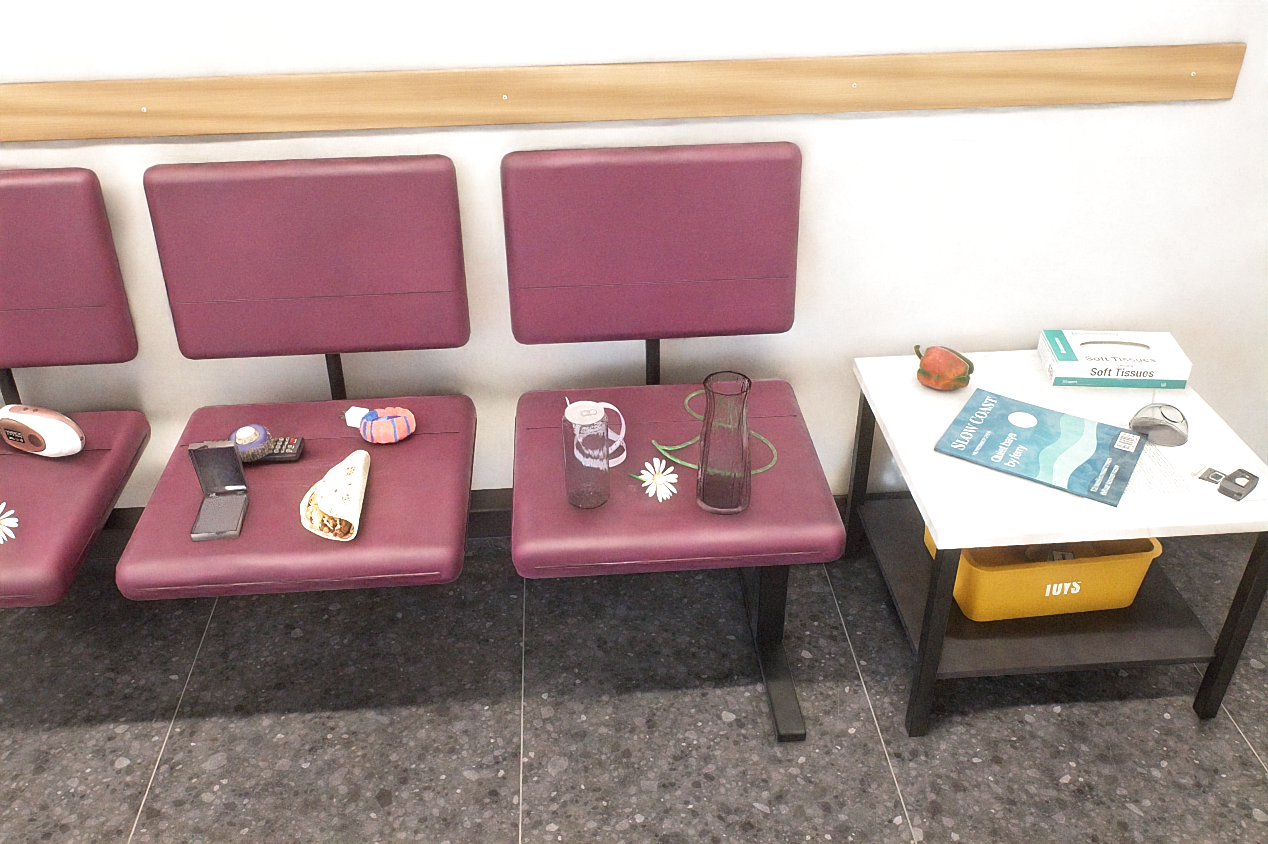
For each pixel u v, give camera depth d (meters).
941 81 1.759
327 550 1.545
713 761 1.787
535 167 1.727
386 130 1.754
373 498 1.644
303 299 1.796
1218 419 1.810
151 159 1.754
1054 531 1.574
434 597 2.127
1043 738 1.817
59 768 1.793
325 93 1.703
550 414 1.833
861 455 2.068
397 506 1.627
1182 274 1.997
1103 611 1.875
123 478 1.754
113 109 1.695
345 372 1.990
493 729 1.849
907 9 1.706
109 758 1.809
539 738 1.832
